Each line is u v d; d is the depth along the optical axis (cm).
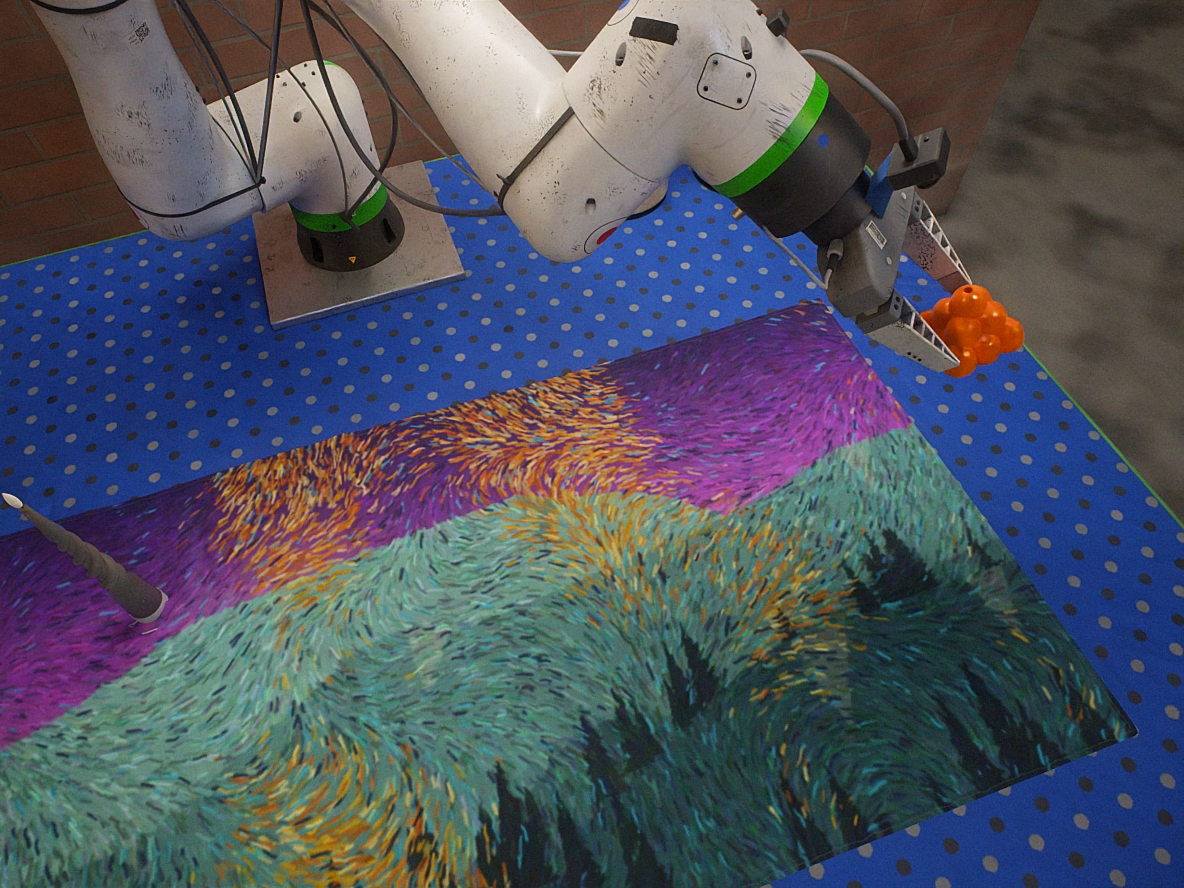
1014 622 82.0
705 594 84.6
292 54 134.5
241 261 115.2
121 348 106.3
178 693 79.8
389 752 75.9
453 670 80.6
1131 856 69.7
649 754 75.6
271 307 107.8
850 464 93.3
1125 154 251.5
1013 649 80.4
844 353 102.7
